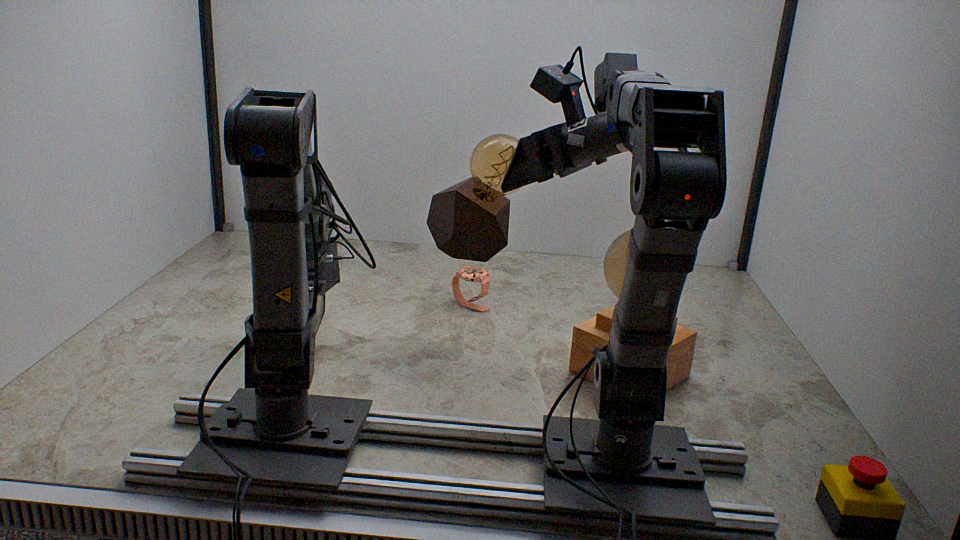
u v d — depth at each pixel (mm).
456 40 1580
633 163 743
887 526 840
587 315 1405
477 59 1590
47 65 1103
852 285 1147
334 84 1633
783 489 930
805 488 934
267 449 893
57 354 1159
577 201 1679
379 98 1636
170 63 1478
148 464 865
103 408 1023
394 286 1491
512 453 973
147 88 1397
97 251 1272
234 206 1751
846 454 1010
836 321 1194
